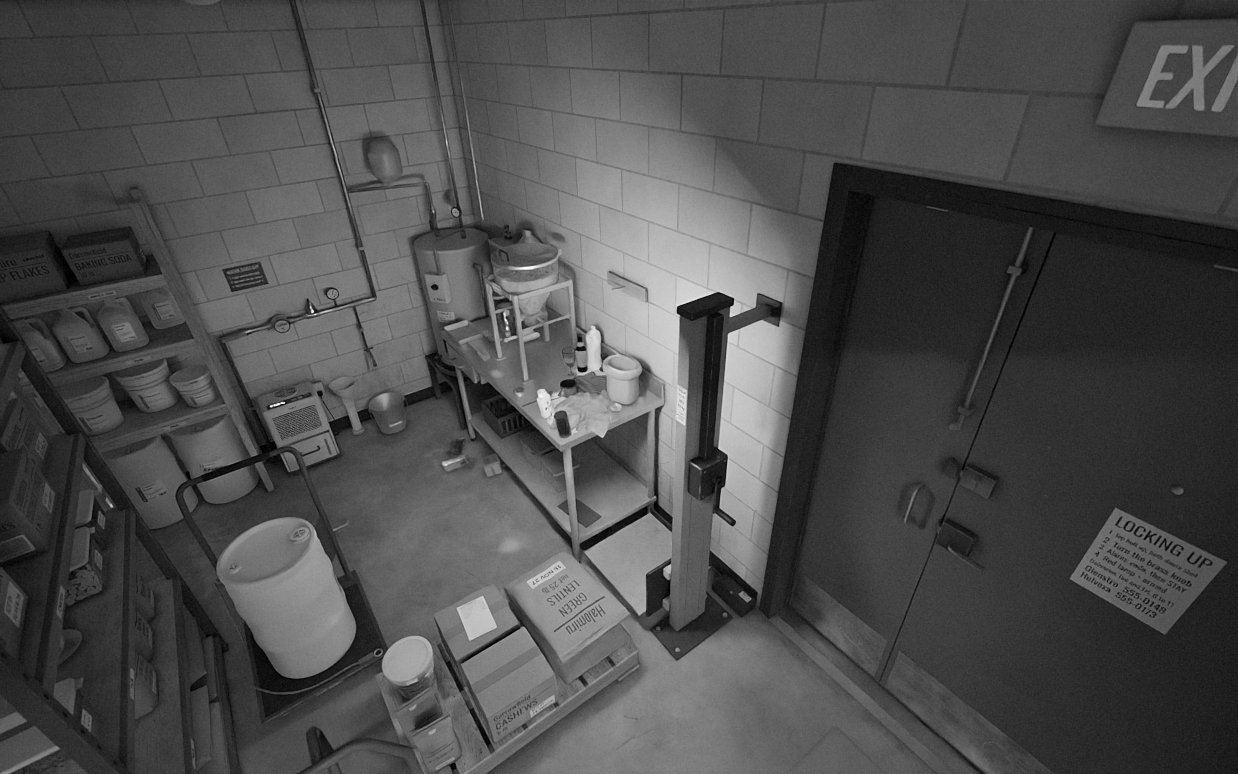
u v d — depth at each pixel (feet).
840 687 8.383
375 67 11.472
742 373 7.926
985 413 5.747
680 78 7.022
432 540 11.067
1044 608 5.927
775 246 6.702
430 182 13.050
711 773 7.478
